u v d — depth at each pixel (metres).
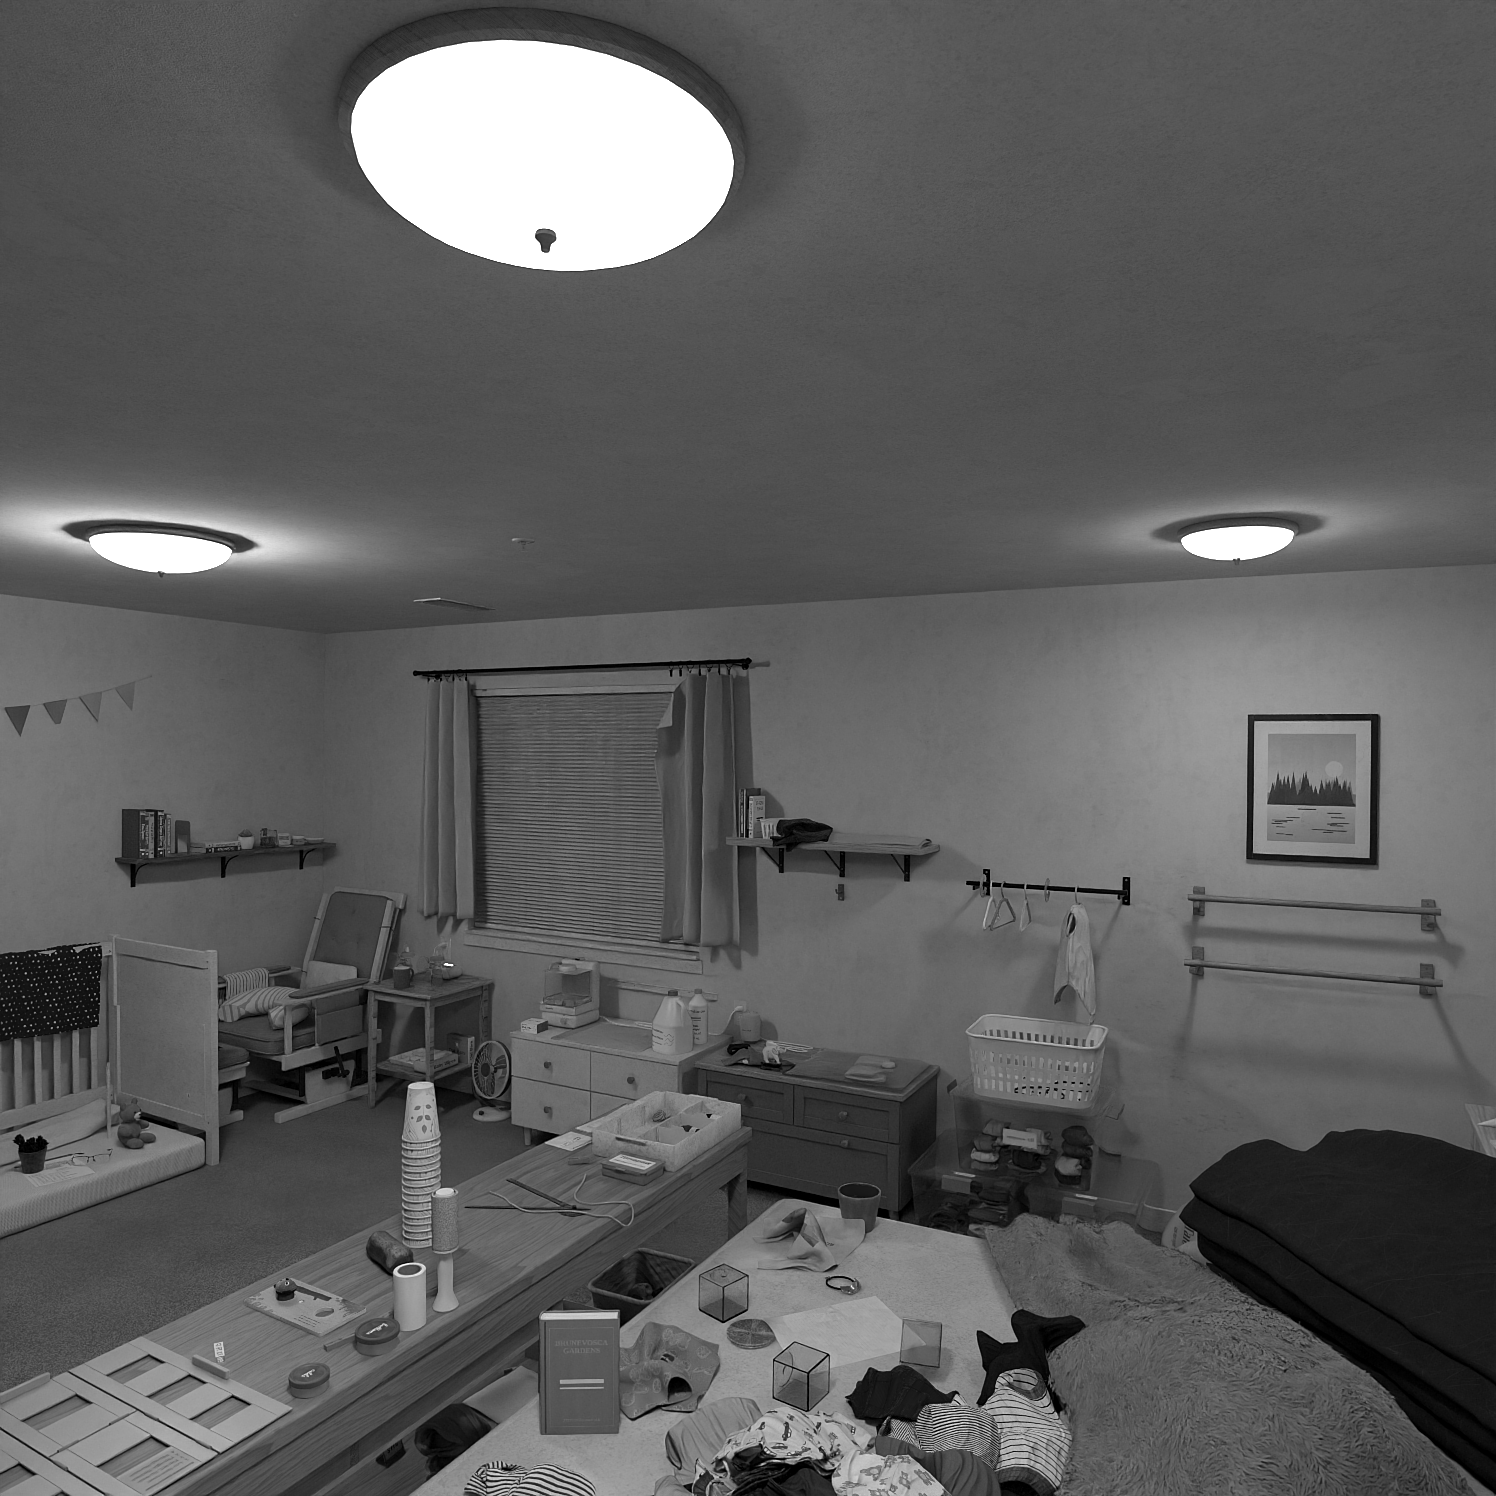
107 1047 4.892
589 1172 2.615
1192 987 3.883
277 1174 4.365
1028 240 1.333
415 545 3.393
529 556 3.579
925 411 2.021
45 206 1.237
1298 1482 1.494
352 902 5.723
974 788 4.270
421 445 2.271
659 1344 2.085
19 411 2.014
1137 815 3.979
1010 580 3.975
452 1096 5.429
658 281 1.467
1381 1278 1.860
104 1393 1.631
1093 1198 3.559
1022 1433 1.749
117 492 2.677
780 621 4.676
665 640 4.951
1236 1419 1.570
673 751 4.811
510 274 1.445
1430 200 1.199
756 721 4.728
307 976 5.595
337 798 5.957
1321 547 3.249
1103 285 1.458
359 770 5.876
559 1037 4.655
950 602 4.320
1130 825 3.991
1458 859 3.494
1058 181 1.190
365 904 5.674
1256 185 1.184
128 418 2.069
